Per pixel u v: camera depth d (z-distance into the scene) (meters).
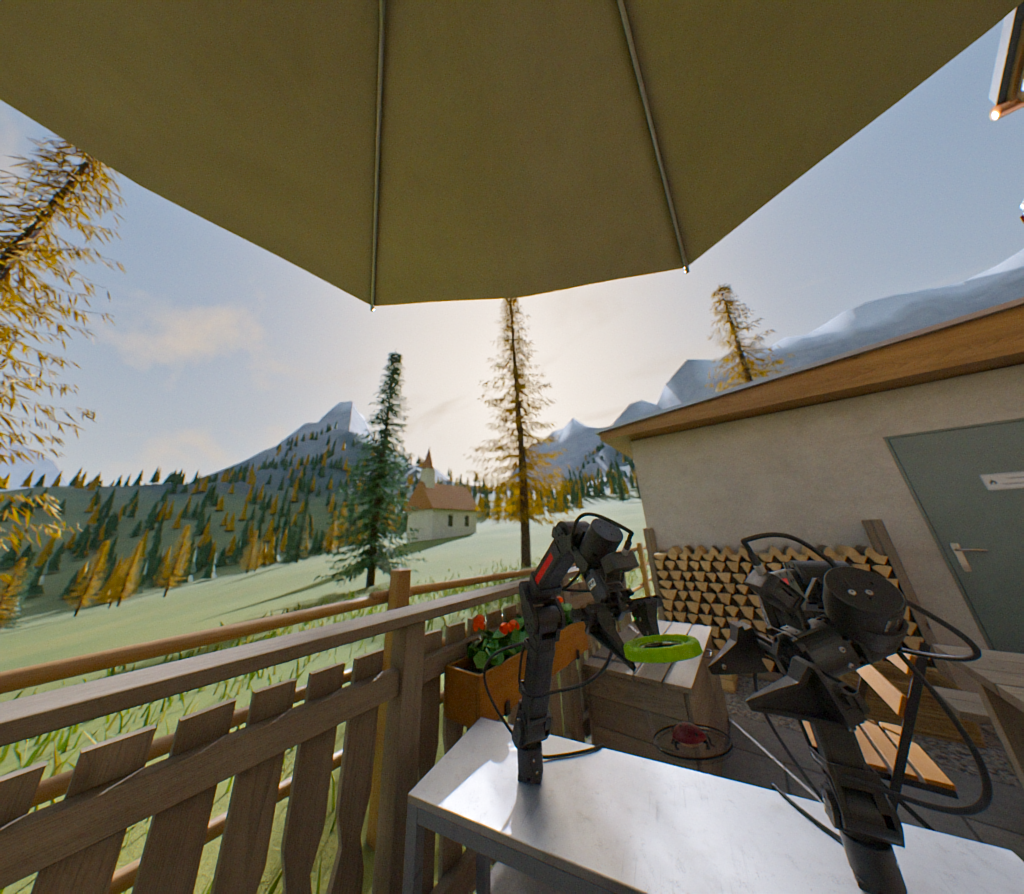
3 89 0.605
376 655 0.956
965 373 2.506
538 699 0.697
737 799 0.622
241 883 0.638
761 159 0.803
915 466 2.550
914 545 2.450
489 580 2.298
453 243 1.028
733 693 2.366
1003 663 1.123
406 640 0.986
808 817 0.575
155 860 0.564
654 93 0.748
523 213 0.943
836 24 0.601
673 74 0.714
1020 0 0.527
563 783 0.677
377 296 1.202
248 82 0.680
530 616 0.703
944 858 0.501
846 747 0.501
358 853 0.804
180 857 0.586
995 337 2.293
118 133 0.684
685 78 0.715
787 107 0.713
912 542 2.459
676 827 0.568
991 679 1.014
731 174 0.846
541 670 0.698
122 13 0.574
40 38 0.576
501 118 0.775
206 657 0.675
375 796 1.342
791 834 0.548
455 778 0.701
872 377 2.632
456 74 0.722
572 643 1.474
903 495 2.549
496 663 1.073
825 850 0.519
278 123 0.747
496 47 0.685
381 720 1.437
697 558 3.010
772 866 0.498
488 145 0.819
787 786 1.510
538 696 0.683
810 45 0.631
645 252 1.056
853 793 0.481
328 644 0.794
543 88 0.739
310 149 0.802
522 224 0.967
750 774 1.590
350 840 0.797
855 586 0.360
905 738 1.013
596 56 0.704
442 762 0.752
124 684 0.556
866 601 0.344
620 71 0.723
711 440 3.490
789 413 3.133
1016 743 1.100
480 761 0.751
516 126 0.788
